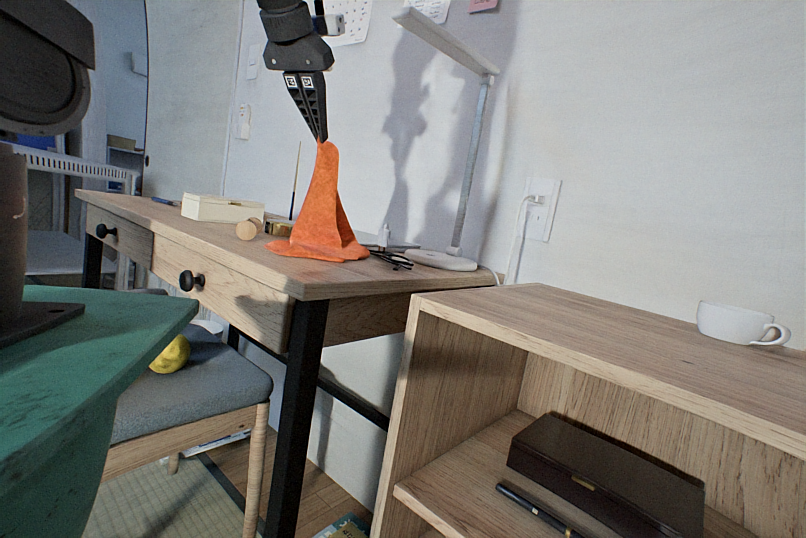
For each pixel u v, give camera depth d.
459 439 0.659
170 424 0.688
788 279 0.594
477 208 0.900
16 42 0.182
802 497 0.592
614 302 0.725
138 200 1.066
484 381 0.683
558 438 0.634
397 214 1.050
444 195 0.956
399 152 1.046
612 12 0.729
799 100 0.598
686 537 0.488
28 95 0.184
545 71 0.804
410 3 1.023
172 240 0.701
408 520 0.591
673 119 0.669
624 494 0.526
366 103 1.122
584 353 0.379
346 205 1.174
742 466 0.614
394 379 1.055
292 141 1.341
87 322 0.227
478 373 0.659
